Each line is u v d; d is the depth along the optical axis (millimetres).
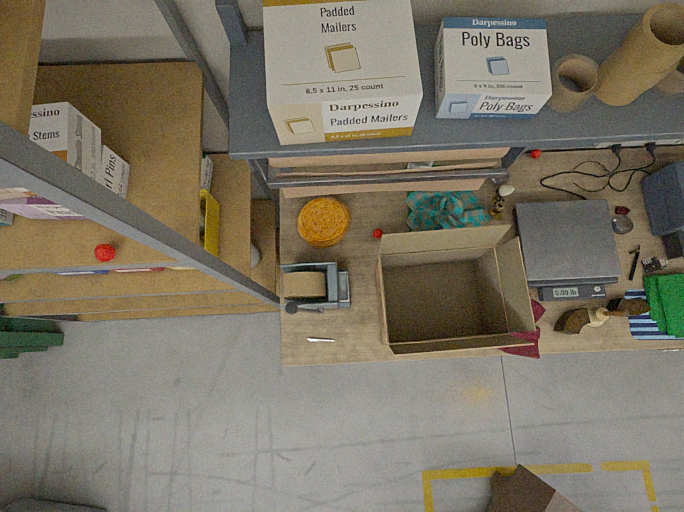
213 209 1218
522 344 950
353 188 1110
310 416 2082
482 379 2127
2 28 399
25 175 390
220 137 1268
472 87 700
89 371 2131
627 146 1480
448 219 1379
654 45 646
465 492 2004
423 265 1339
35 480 2013
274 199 1735
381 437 2060
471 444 2054
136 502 1990
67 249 801
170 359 2145
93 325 2185
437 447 2050
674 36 688
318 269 1272
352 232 1373
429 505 1990
